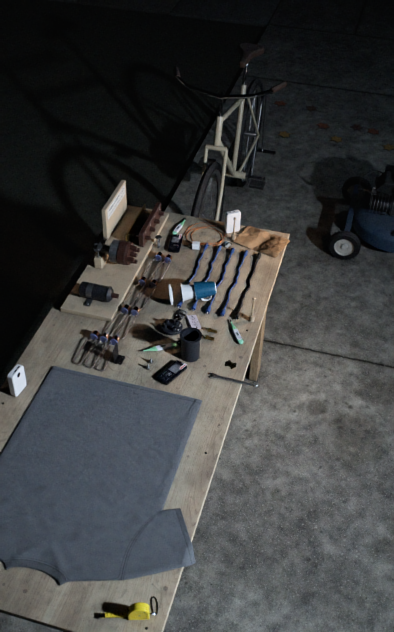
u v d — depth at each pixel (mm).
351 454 3326
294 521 3069
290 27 6996
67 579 2001
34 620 1924
